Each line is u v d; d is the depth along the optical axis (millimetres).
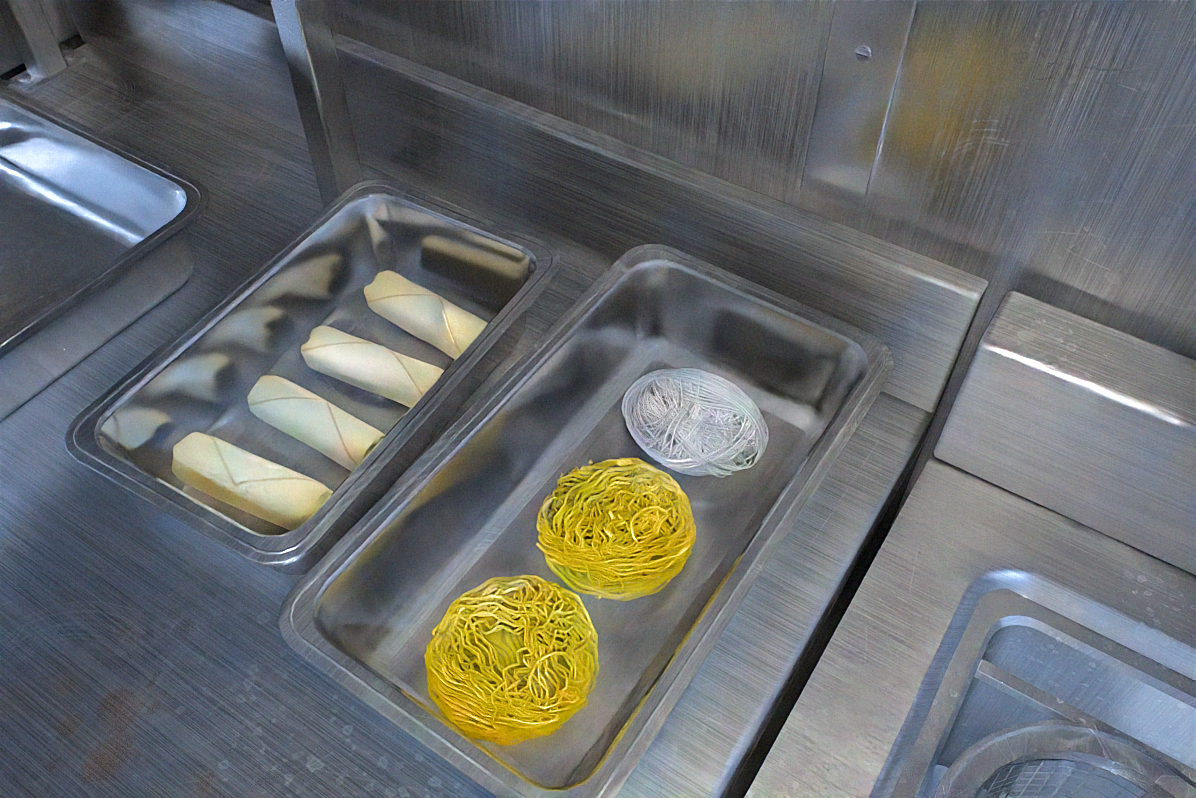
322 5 622
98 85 854
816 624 527
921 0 480
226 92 820
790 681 543
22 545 553
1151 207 483
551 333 569
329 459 591
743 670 505
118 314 640
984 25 471
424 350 649
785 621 522
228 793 465
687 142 618
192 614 525
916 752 489
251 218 738
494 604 491
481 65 675
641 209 639
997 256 548
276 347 625
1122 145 472
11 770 472
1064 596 535
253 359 611
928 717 501
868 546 614
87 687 499
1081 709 560
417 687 498
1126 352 511
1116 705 541
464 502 535
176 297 683
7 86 853
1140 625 521
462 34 667
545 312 673
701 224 618
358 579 481
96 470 507
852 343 565
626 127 639
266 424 609
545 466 585
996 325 524
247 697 496
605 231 671
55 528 561
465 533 546
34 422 611
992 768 483
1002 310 531
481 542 551
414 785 467
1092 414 507
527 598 505
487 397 538
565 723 486
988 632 532
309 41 626
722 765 473
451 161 715
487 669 469
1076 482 541
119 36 857
